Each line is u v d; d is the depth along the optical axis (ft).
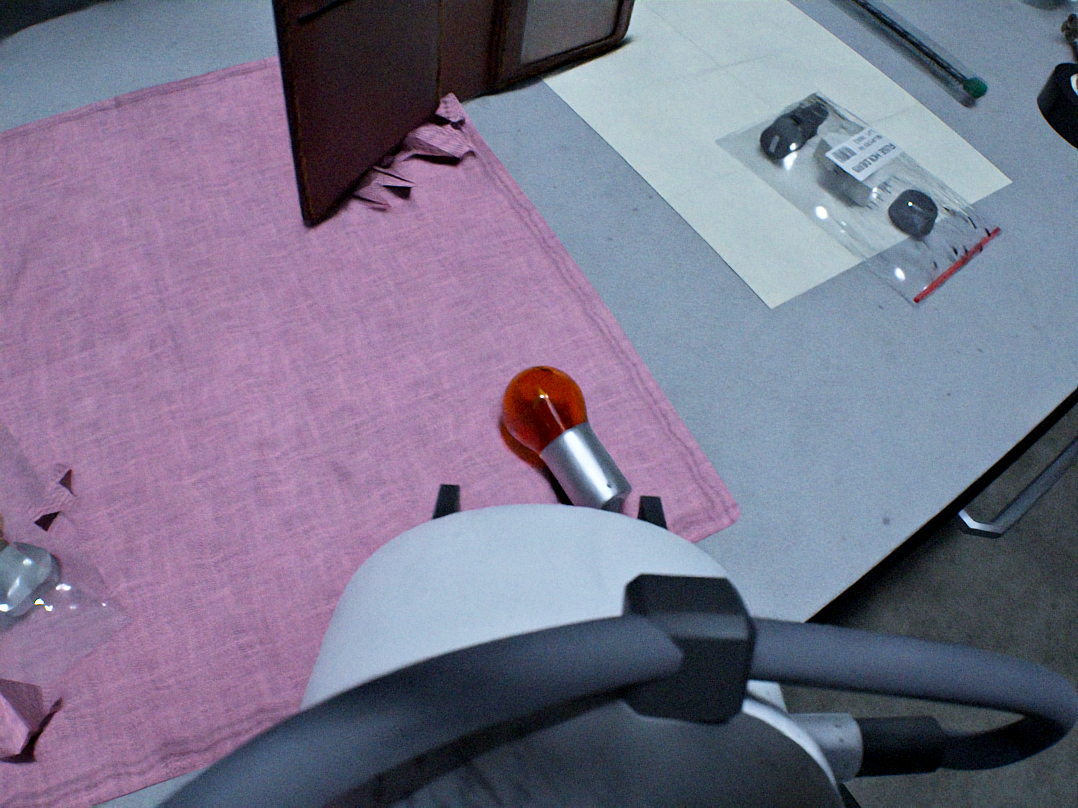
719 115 1.044
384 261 0.830
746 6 1.231
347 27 0.692
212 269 0.801
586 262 0.867
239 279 0.798
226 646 0.595
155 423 0.696
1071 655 3.678
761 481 0.737
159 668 0.580
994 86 1.215
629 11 1.062
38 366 0.715
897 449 0.774
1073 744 3.407
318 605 0.623
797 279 0.886
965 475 0.766
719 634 0.226
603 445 0.735
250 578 0.629
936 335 0.868
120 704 0.559
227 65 1.008
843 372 0.821
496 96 1.017
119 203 0.844
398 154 0.926
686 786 0.211
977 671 0.241
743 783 0.220
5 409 0.686
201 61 1.010
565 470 0.666
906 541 0.720
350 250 0.835
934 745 0.357
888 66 1.191
